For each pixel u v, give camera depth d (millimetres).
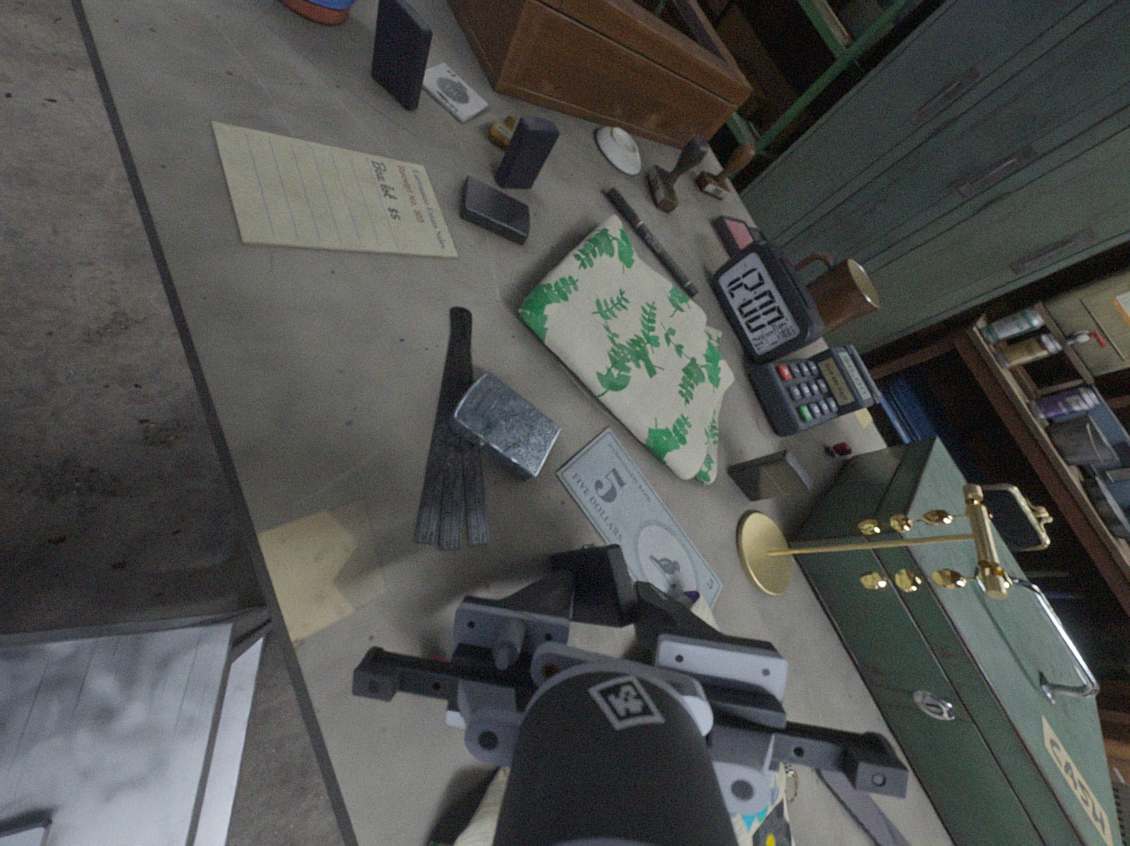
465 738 112
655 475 302
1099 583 1563
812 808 264
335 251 229
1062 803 265
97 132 838
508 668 129
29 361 658
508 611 139
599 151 451
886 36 1538
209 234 196
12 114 771
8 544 577
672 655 130
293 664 154
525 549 223
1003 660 300
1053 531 1621
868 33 1316
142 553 645
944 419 1666
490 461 232
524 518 230
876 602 315
